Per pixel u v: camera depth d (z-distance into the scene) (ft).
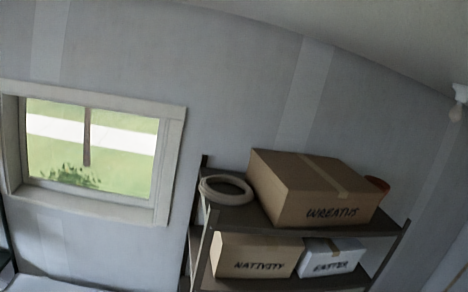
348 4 1.611
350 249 3.974
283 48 3.811
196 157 4.187
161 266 4.871
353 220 3.534
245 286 3.509
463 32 1.226
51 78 3.324
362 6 1.541
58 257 4.425
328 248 3.904
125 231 4.452
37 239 4.206
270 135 4.272
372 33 2.207
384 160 4.898
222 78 3.823
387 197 5.286
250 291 3.439
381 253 5.997
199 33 3.538
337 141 4.536
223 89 3.883
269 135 4.269
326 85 4.133
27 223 4.051
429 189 5.528
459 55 1.676
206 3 3.097
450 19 1.133
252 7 2.734
